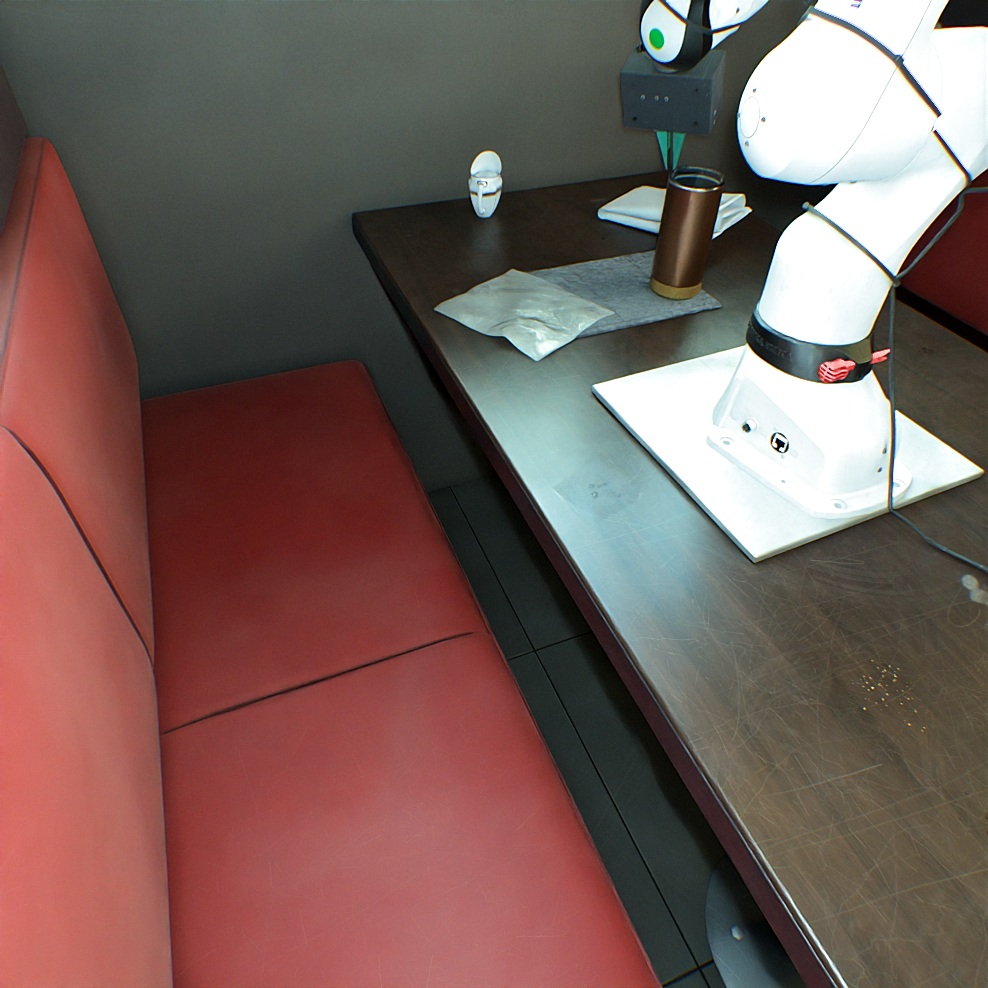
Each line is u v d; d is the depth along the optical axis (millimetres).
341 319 1415
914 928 450
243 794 785
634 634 611
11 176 862
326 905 704
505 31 1189
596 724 1349
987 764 530
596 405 857
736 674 584
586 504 730
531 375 903
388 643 934
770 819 498
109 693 588
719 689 573
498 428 821
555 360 930
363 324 1441
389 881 721
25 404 592
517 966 670
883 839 489
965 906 460
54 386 672
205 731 841
